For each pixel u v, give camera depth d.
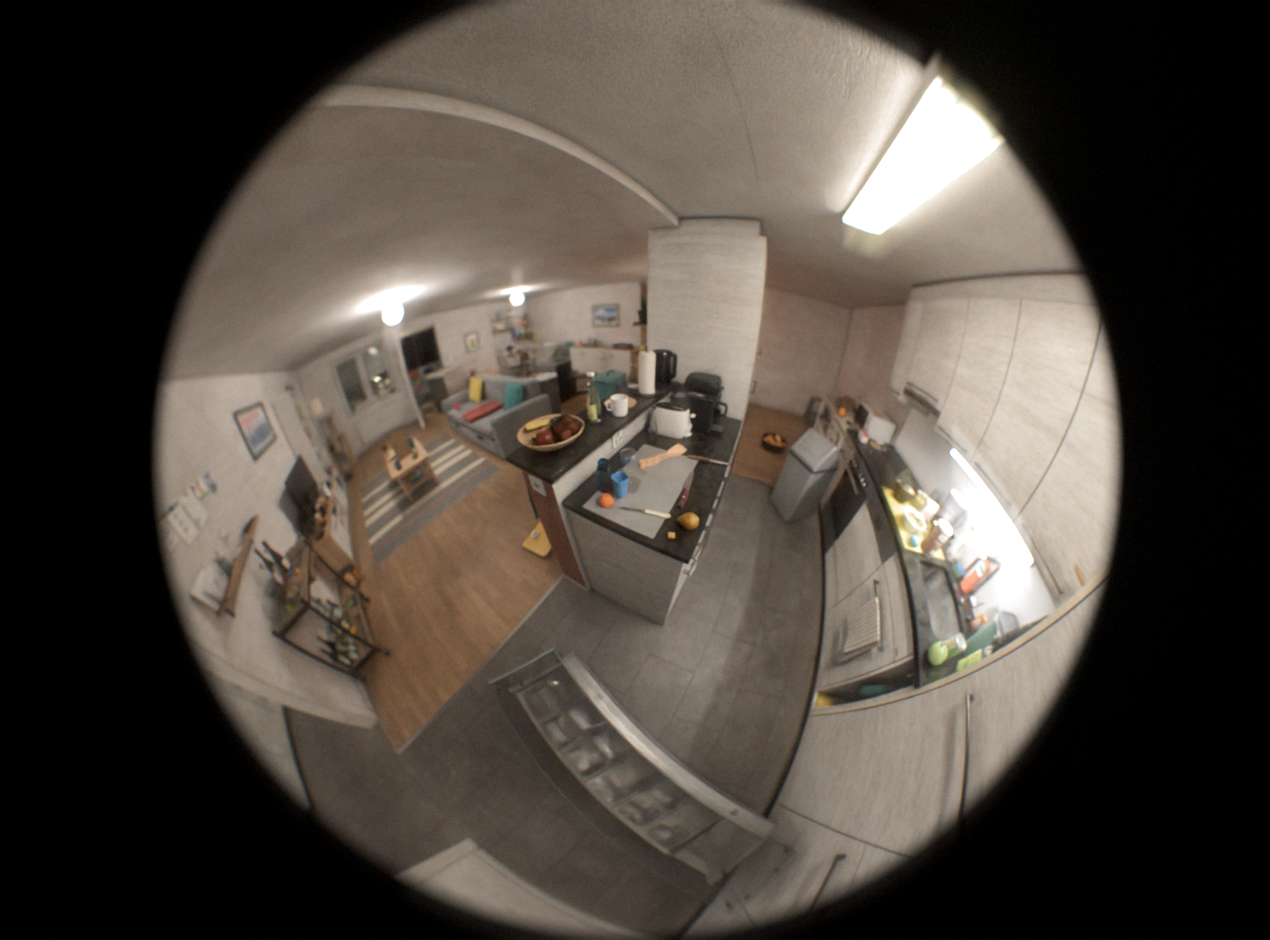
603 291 4.719
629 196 0.717
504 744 0.539
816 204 0.495
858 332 2.379
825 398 2.580
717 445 1.365
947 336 0.473
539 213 0.874
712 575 1.576
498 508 2.100
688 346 1.573
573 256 2.030
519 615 1.277
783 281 2.436
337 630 0.499
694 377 1.473
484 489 2.319
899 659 0.324
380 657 0.660
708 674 0.992
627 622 1.303
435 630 1.026
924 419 0.988
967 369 0.363
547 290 4.730
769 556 1.665
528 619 1.263
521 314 5.867
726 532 1.905
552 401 3.428
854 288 1.523
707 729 0.704
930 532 0.552
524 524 1.959
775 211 0.713
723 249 1.086
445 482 2.374
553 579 1.541
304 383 1.376
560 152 0.331
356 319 1.282
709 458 1.253
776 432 3.438
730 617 1.292
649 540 0.825
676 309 1.465
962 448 0.422
